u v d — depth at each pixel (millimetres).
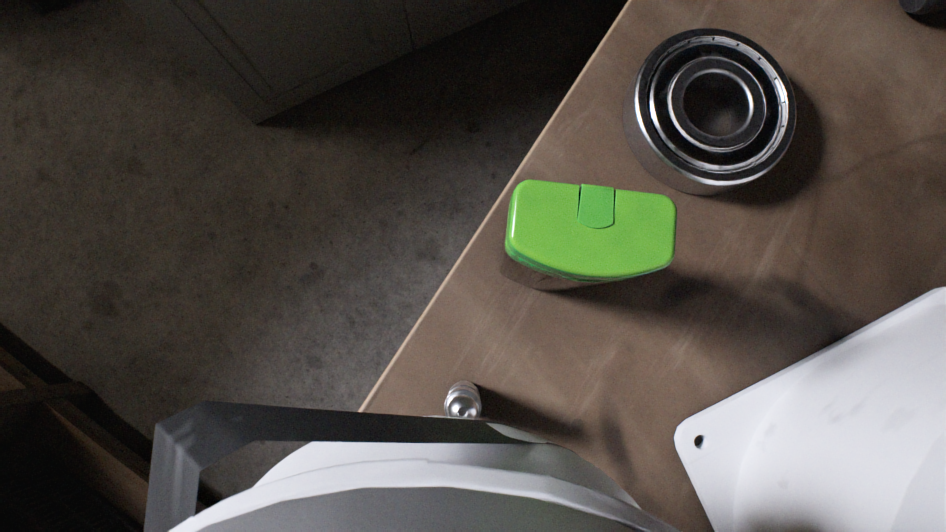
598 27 1148
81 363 1072
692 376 192
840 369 173
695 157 186
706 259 198
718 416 185
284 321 1076
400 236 1095
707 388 192
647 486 188
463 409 157
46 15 1177
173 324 1079
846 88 206
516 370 194
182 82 1148
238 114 1136
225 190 1114
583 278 130
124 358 1072
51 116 1144
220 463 1042
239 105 1035
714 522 180
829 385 168
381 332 1070
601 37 1145
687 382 192
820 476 143
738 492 179
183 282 1090
